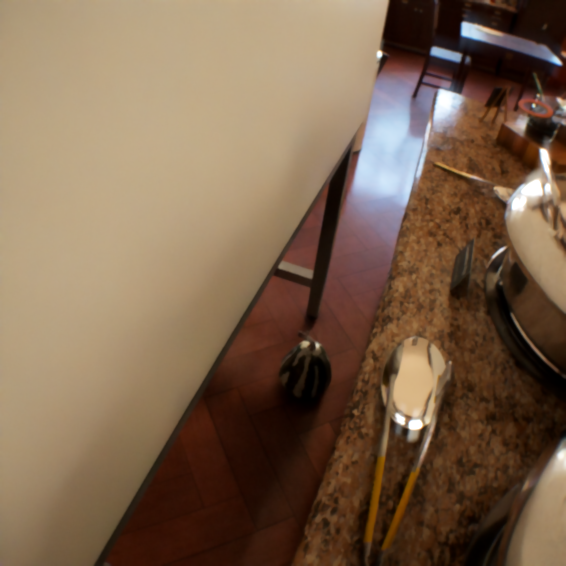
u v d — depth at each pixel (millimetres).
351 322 1764
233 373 1538
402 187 2582
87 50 180
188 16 245
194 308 426
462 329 562
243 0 302
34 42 151
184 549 1086
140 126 245
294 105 520
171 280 357
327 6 505
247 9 314
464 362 522
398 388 484
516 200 551
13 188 169
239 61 337
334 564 344
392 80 4192
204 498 1203
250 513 1185
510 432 452
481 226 746
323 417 1443
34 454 234
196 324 445
